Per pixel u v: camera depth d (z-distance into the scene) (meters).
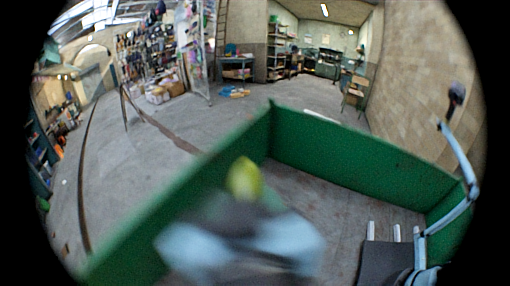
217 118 2.071
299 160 0.549
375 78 1.964
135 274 0.117
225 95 2.897
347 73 3.162
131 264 0.115
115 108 2.882
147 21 2.115
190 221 0.091
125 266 0.101
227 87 3.082
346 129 0.376
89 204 0.627
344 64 4.530
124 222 0.129
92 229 0.450
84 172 0.918
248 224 0.063
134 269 0.119
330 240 0.322
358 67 3.382
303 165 0.551
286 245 0.061
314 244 0.058
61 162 0.835
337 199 0.447
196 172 0.254
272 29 3.148
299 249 0.057
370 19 1.789
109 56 5.559
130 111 2.524
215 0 2.663
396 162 0.303
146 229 0.160
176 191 0.217
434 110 0.407
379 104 1.657
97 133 1.747
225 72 3.478
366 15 1.939
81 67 3.577
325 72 4.827
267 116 0.474
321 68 4.830
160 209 0.187
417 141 0.605
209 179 0.299
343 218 0.378
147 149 1.455
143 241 0.152
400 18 0.659
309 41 4.794
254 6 2.443
